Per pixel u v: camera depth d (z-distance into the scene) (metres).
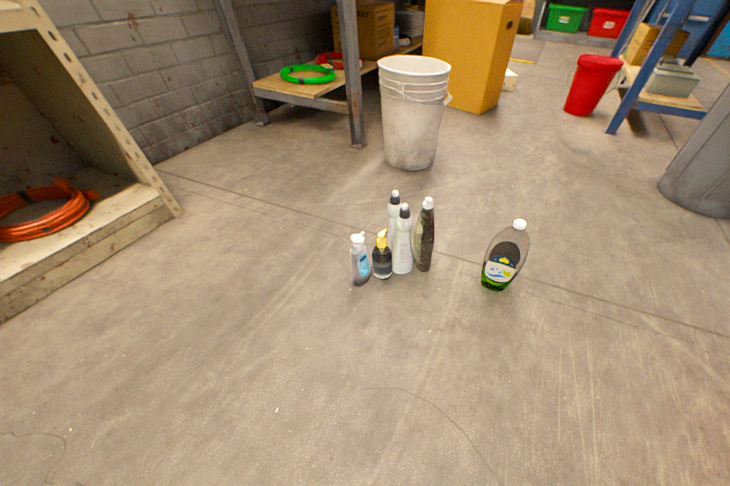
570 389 0.678
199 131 1.359
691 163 1.163
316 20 1.800
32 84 0.806
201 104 1.329
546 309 0.831
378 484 0.538
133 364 0.662
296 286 0.838
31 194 0.861
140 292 0.795
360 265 0.793
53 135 0.929
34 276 0.733
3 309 0.702
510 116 1.851
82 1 0.905
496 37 1.536
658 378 0.708
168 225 0.984
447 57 1.734
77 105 0.802
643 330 0.801
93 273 0.830
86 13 0.920
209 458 0.550
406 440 0.589
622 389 0.685
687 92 1.594
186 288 0.812
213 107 1.384
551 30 3.693
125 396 0.615
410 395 0.649
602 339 0.774
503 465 0.569
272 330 0.739
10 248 0.753
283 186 1.179
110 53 1.000
